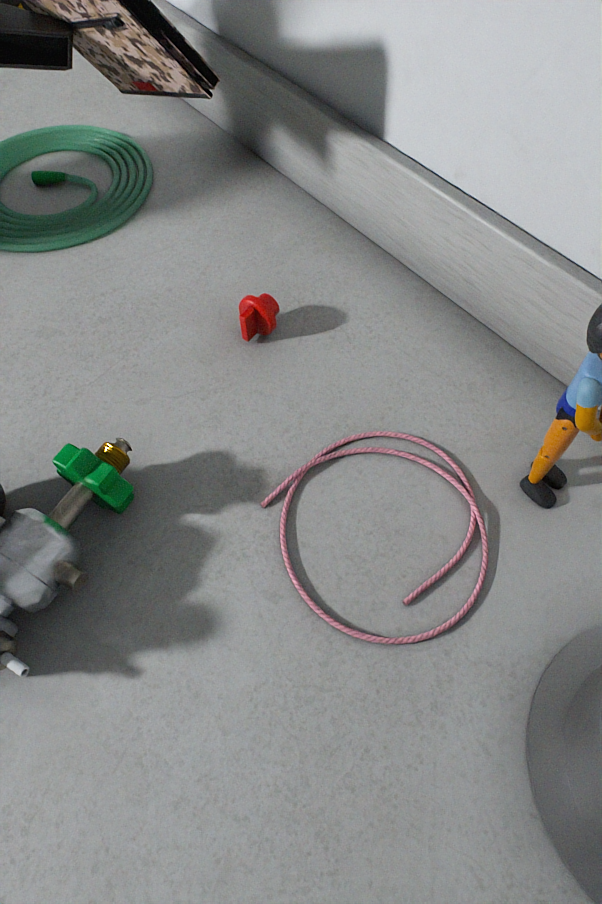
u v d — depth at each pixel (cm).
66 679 32.1
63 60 41.1
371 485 38.5
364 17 40.5
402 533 36.8
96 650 32.9
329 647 33.1
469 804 29.2
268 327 43.7
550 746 30.2
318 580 35.2
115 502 34.4
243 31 51.2
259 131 54.8
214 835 28.5
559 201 36.8
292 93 48.5
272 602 34.4
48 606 34.2
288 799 29.3
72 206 53.2
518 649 33.2
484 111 37.4
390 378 43.2
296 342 44.9
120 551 36.0
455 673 32.5
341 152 47.6
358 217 50.5
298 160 52.6
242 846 28.2
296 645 33.2
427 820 28.9
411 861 28.0
